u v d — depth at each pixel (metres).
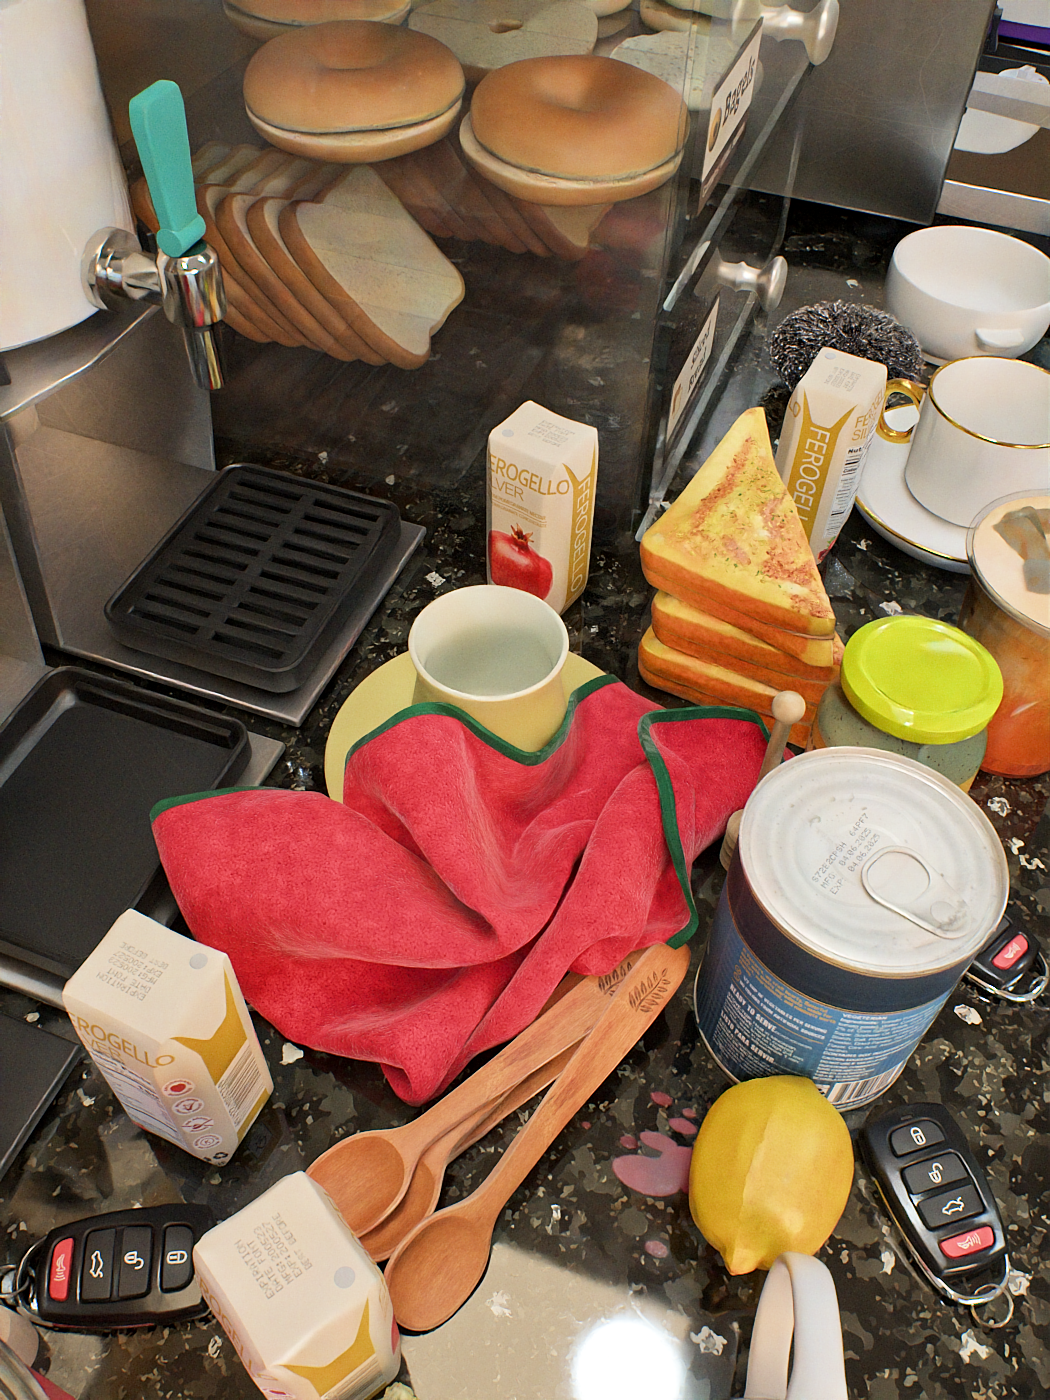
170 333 0.596
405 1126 0.409
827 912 0.372
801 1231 0.373
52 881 0.482
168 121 0.424
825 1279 0.328
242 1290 0.301
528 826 0.479
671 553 0.518
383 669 0.554
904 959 0.362
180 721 0.526
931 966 0.360
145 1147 0.426
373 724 0.535
